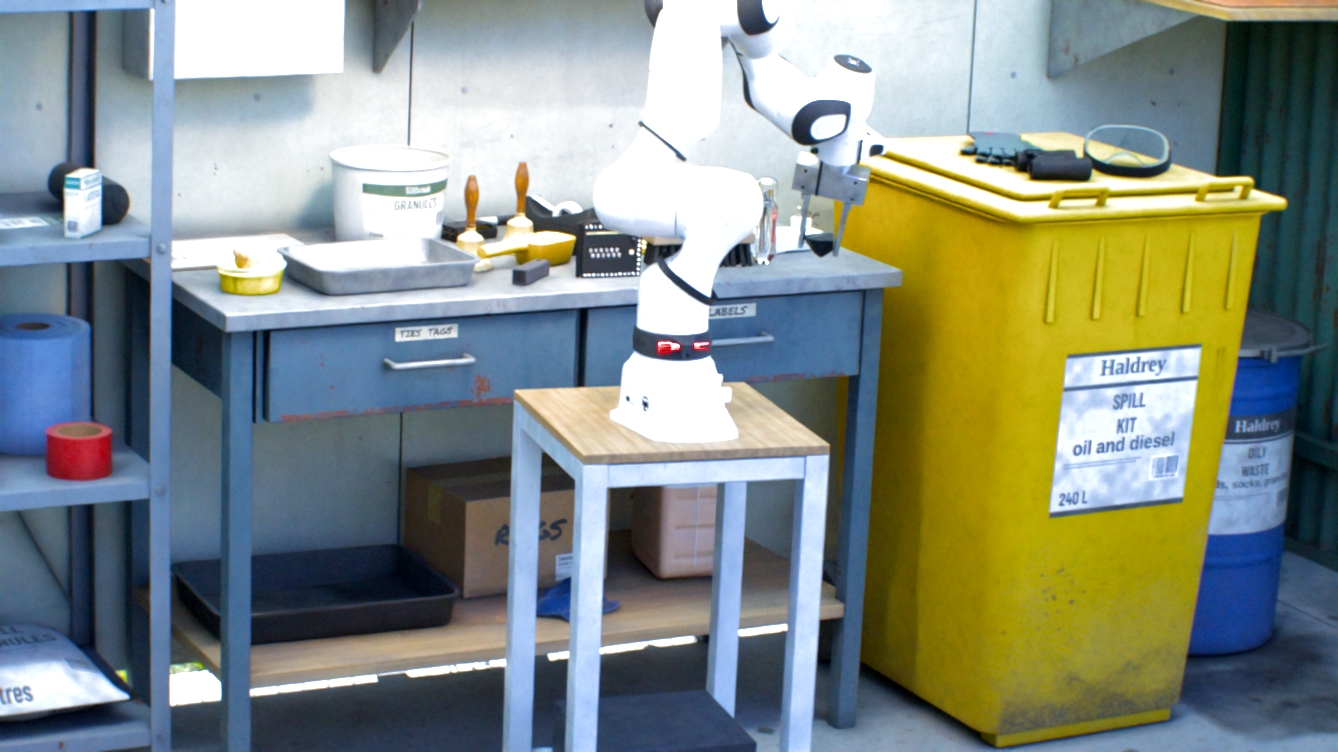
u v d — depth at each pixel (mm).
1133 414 5327
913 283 5428
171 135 4763
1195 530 5475
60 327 5048
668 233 4545
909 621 5585
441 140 5503
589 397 4740
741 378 5195
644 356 4578
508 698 4864
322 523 5572
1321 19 5619
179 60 5076
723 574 4914
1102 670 5467
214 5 5081
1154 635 5502
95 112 5136
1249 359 5806
